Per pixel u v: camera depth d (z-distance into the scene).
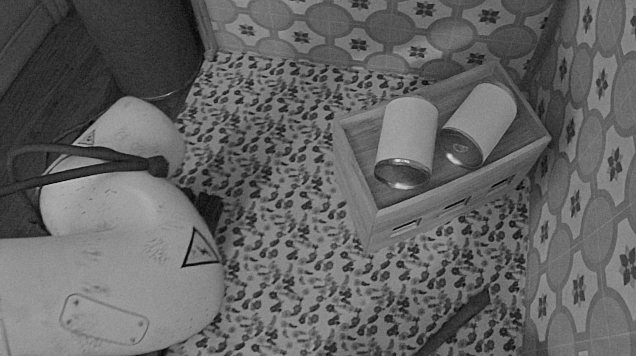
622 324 0.313
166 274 0.228
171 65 1.863
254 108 0.937
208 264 0.243
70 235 0.246
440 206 0.608
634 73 0.398
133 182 0.279
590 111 0.505
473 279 0.607
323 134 0.867
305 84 0.960
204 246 0.250
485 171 0.565
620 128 0.409
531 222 0.636
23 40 2.207
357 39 0.903
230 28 1.005
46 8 2.350
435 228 0.689
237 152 0.868
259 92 0.964
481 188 0.615
